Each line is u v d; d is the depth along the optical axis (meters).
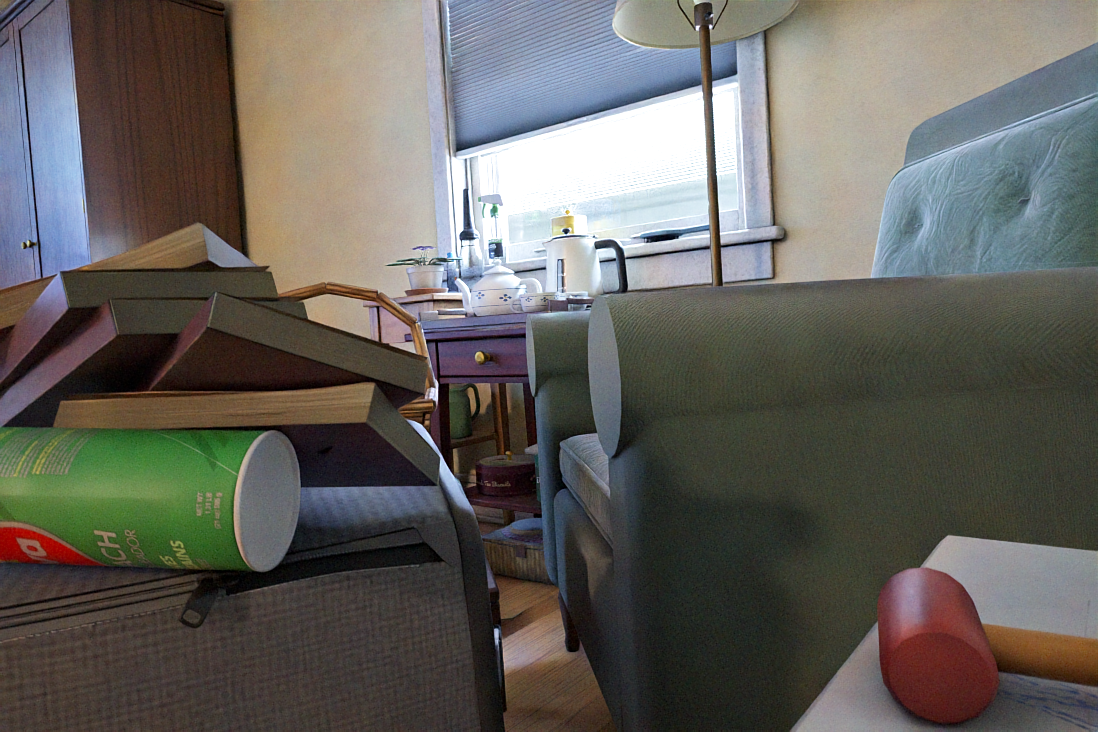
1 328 0.378
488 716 0.421
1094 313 0.660
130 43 2.745
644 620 0.639
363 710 0.389
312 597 0.382
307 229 2.848
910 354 0.636
